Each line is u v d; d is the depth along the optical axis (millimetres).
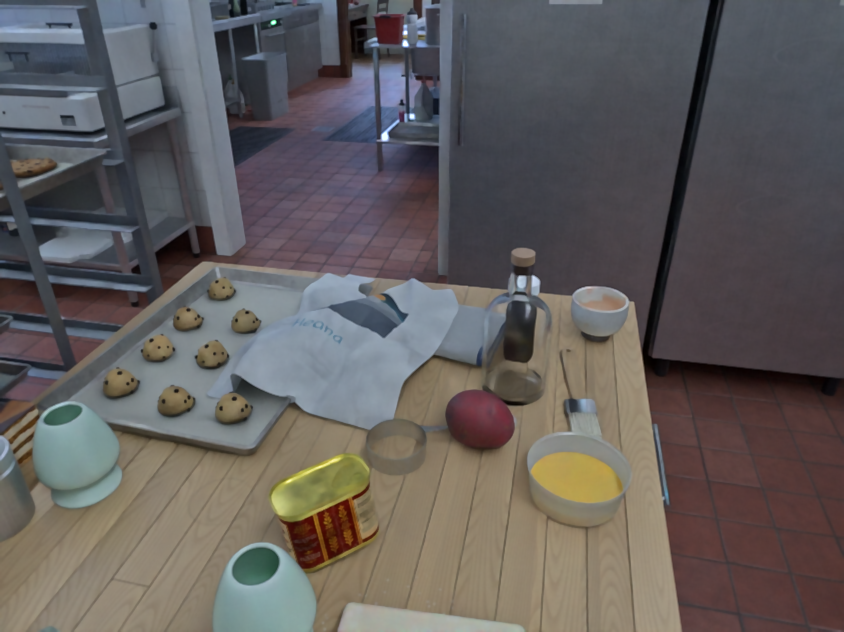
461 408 784
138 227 1197
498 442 786
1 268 1330
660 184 2043
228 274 1231
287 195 4400
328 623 603
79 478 706
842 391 2394
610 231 2153
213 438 829
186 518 717
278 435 840
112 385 893
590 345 1024
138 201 1189
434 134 4700
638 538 687
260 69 6112
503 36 1935
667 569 652
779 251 2061
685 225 2088
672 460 2078
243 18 6240
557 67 1943
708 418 2263
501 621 603
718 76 1859
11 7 1013
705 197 2031
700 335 2263
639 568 654
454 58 1997
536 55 1940
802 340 2189
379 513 721
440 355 984
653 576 645
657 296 2332
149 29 2935
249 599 513
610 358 991
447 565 659
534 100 2004
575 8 1856
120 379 895
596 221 2147
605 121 1988
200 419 864
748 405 2326
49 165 1073
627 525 703
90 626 603
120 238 2848
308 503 624
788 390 2403
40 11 3094
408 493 747
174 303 1120
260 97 6258
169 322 1091
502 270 2312
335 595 630
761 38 1790
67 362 1054
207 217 3452
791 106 1854
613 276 2229
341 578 647
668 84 1898
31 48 2784
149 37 2940
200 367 973
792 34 1769
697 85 2000
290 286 1201
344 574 651
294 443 826
